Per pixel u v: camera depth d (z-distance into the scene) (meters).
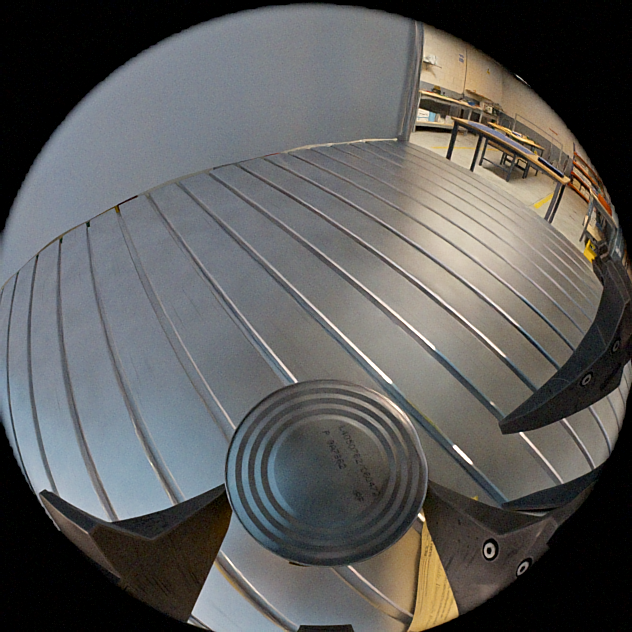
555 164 4.657
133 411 0.218
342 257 0.341
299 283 0.308
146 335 0.254
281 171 0.497
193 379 0.244
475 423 0.220
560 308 0.329
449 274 0.340
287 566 0.148
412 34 0.440
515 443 0.206
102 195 0.385
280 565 0.148
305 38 0.378
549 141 5.471
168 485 0.184
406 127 0.708
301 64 0.434
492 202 0.522
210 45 0.295
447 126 4.711
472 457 0.200
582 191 5.132
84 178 0.336
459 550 0.067
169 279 0.302
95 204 0.385
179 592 0.055
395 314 0.292
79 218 0.378
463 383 0.253
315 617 0.120
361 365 0.265
